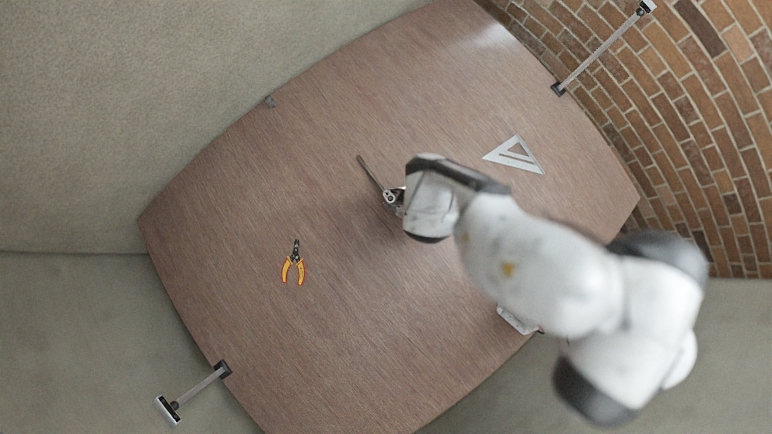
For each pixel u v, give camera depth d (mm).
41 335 381
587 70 812
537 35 900
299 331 730
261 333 727
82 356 496
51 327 434
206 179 795
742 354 325
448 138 812
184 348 996
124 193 765
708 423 296
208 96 778
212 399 920
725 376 345
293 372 711
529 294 195
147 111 619
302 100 832
